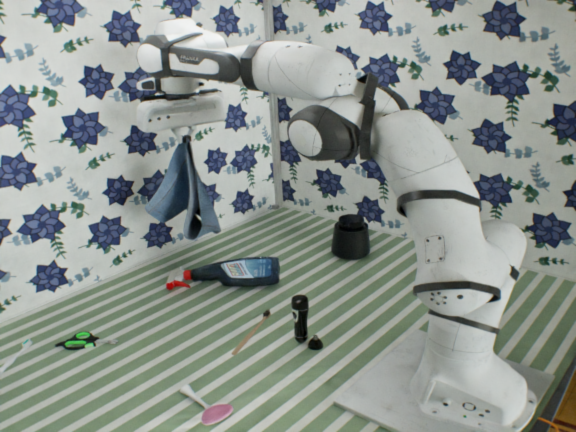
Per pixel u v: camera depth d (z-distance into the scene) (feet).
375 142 2.503
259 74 2.819
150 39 3.114
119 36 4.005
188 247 5.204
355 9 4.513
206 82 4.818
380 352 3.535
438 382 2.818
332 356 3.514
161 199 3.989
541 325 3.729
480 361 2.750
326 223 5.666
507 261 2.483
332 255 4.948
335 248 4.821
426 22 4.168
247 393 3.185
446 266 2.327
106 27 3.896
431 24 4.150
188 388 3.160
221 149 5.228
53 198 4.020
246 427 2.905
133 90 4.265
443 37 4.137
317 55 2.617
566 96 3.736
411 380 3.155
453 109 4.358
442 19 4.074
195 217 4.454
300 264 4.798
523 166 4.182
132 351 3.616
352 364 3.425
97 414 3.010
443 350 2.757
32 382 3.285
